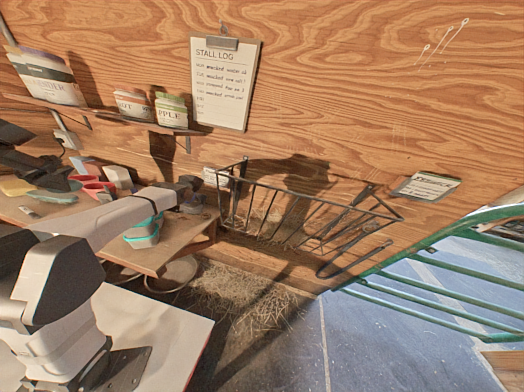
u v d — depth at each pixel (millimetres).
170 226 628
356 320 1052
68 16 469
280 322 954
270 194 682
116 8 425
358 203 591
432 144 419
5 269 144
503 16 279
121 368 292
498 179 427
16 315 131
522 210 479
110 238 201
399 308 1031
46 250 133
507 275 1890
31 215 531
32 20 505
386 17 314
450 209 511
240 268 1237
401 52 336
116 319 361
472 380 868
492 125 366
